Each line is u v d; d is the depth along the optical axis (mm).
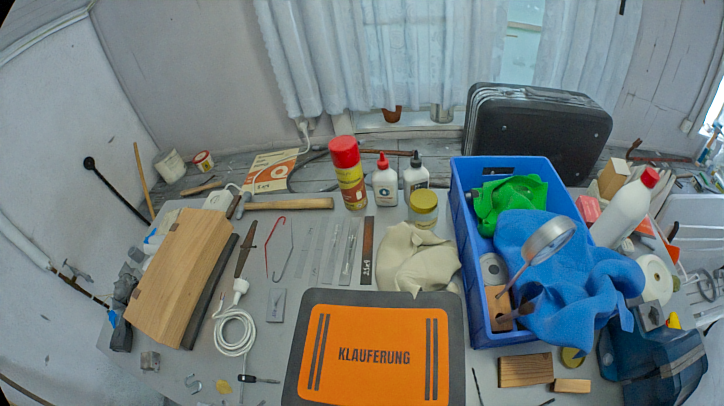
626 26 470
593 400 269
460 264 487
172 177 1115
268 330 466
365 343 363
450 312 381
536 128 628
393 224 619
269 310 485
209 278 545
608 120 551
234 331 465
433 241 554
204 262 534
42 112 409
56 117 493
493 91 650
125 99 895
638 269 251
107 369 653
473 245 412
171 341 403
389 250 540
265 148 1202
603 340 330
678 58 475
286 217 675
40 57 309
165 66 811
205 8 646
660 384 156
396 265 514
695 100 565
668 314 309
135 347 421
